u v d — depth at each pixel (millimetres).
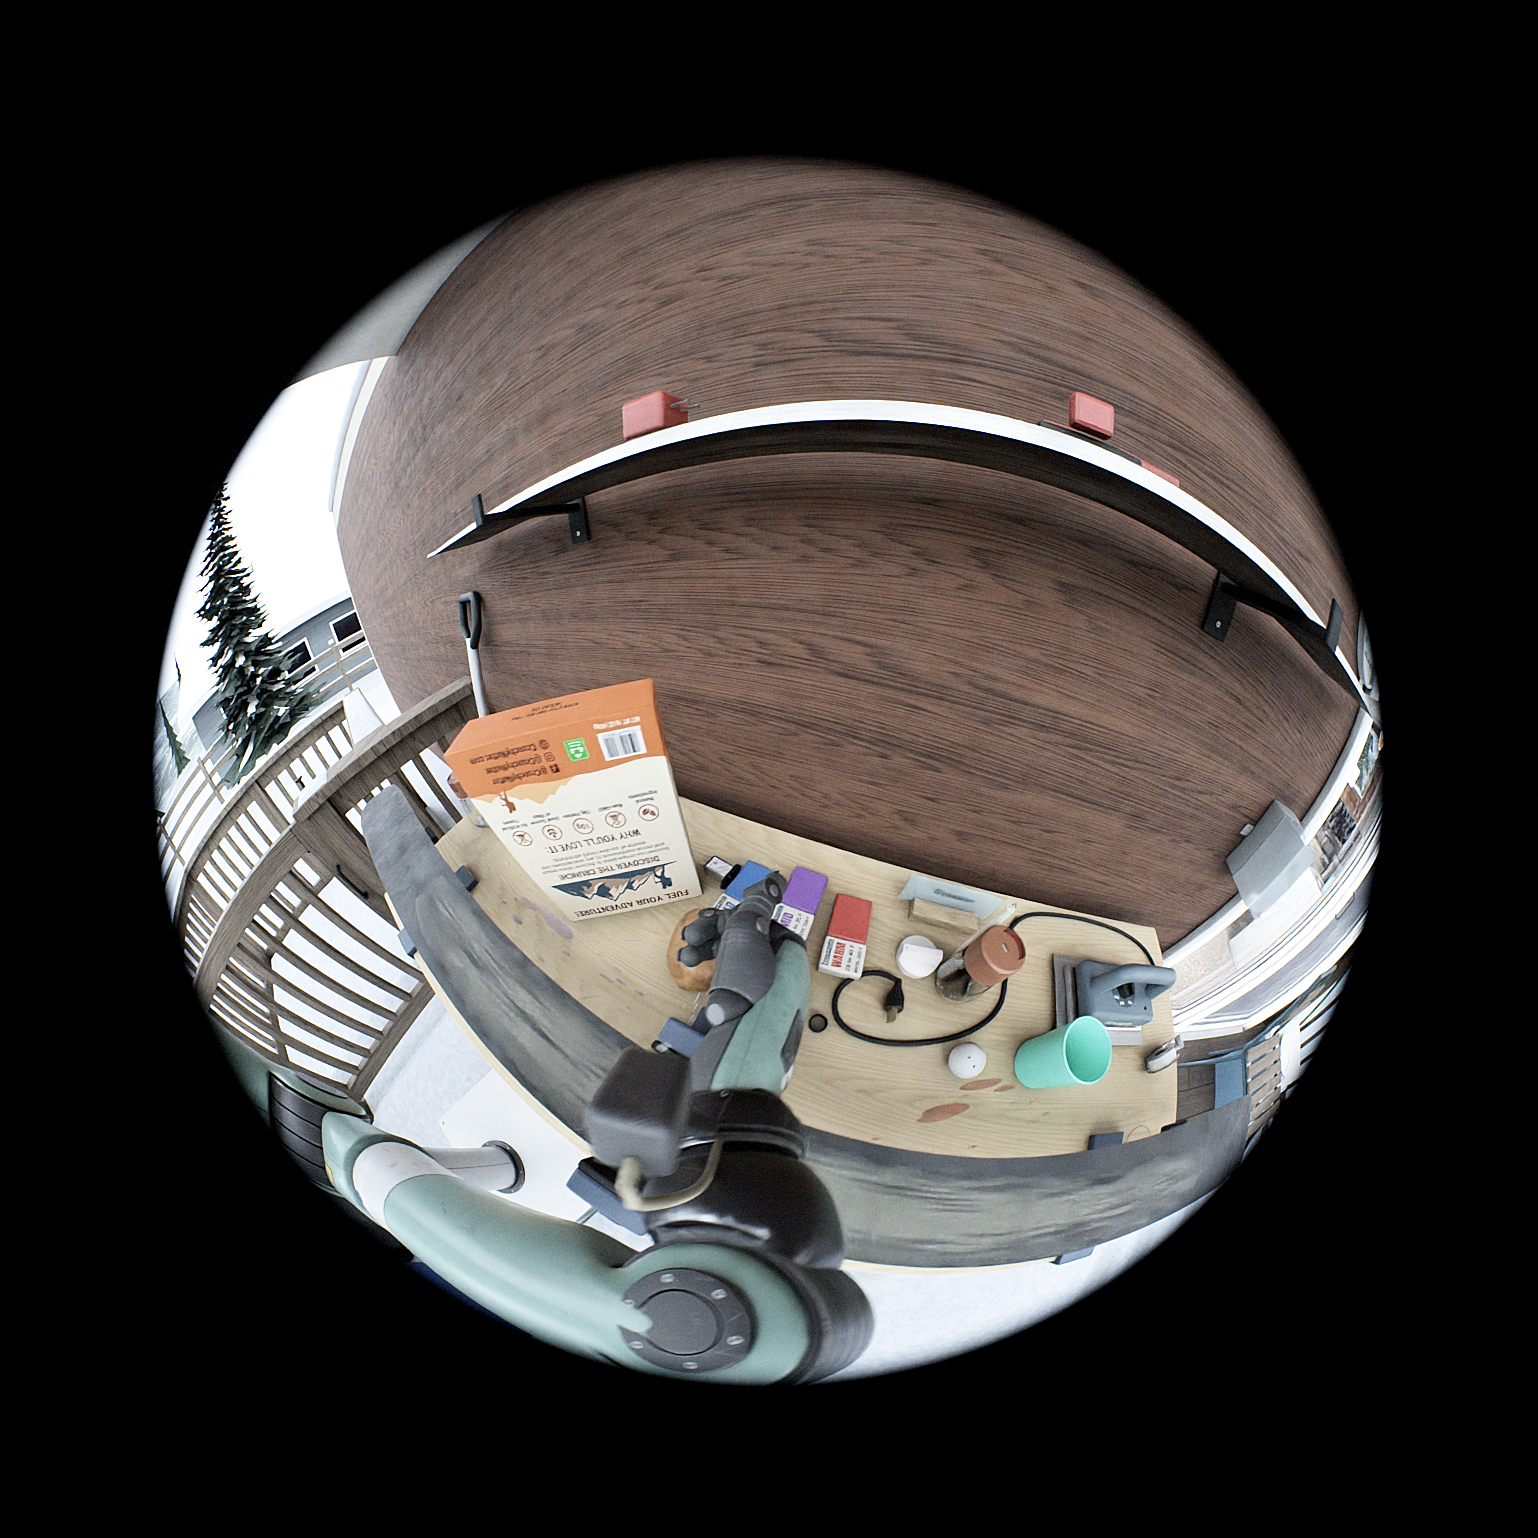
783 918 398
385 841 313
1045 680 277
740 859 496
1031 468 135
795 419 145
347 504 638
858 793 481
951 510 227
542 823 282
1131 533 149
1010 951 250
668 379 215
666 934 396
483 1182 194
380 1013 512
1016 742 331
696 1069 115
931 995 323
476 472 357
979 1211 72
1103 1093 161
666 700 527
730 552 339
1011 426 99
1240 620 104
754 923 197
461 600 576
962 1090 227
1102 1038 172
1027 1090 205
